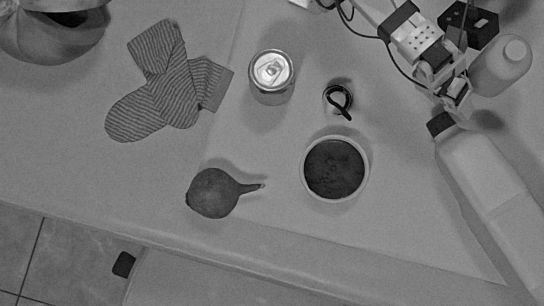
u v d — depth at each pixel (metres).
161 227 1.604
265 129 1.618
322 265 1.598
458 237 1.601
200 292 1.772
